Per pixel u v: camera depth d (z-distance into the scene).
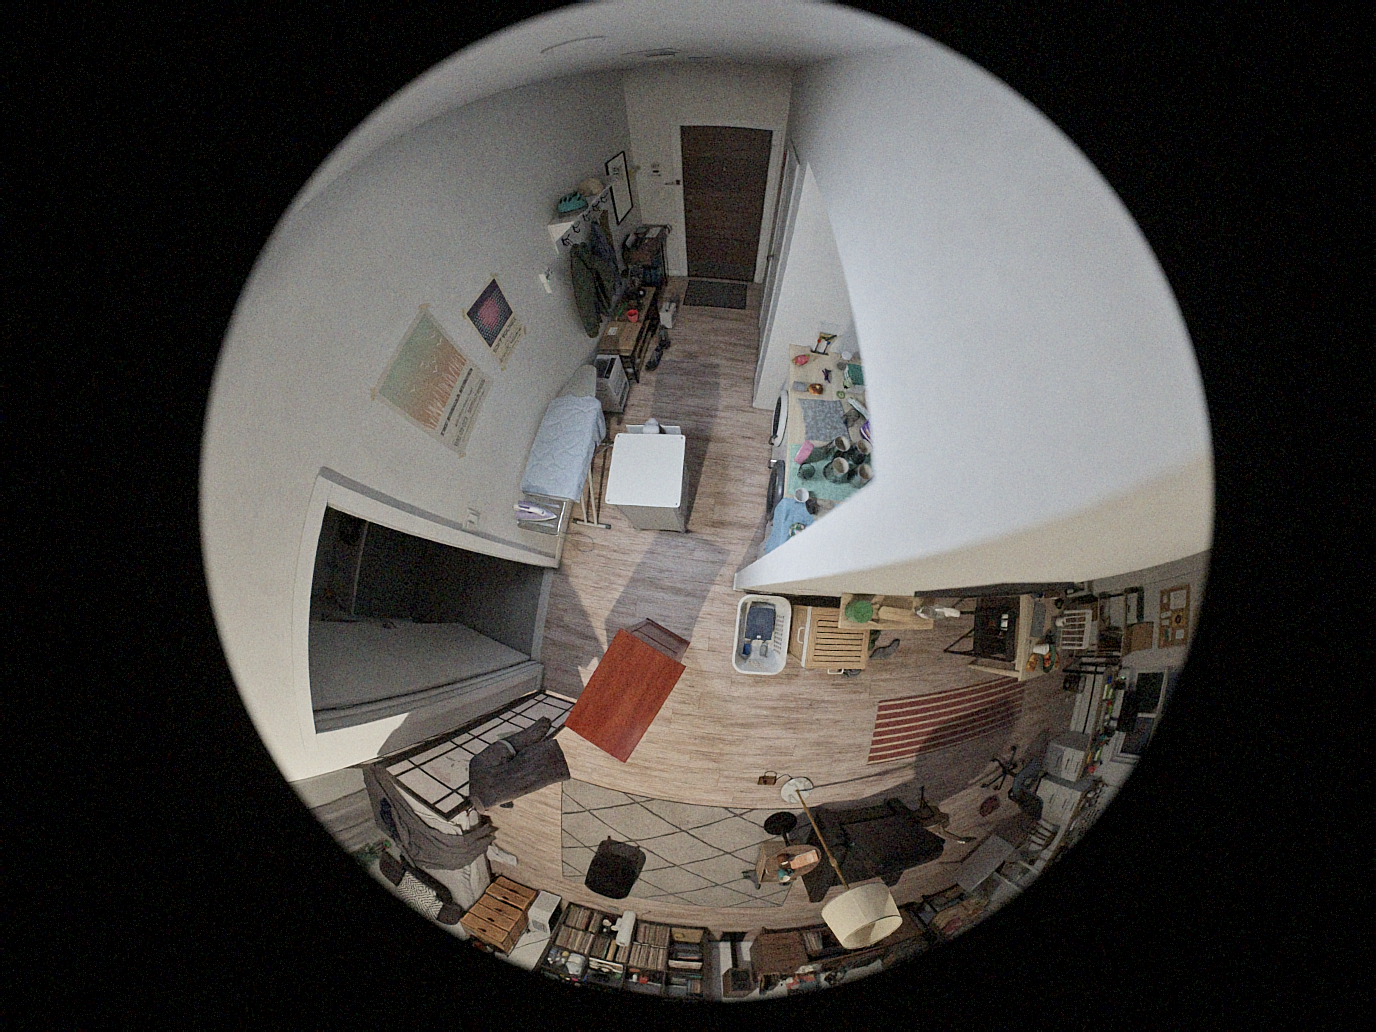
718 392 3.026
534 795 1.830
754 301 3.456
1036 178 0.069
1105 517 0.104
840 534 0.521
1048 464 0.133
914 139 0.198
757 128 1.659
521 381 1.684
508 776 0.906
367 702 0.755
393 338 0.738
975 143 0.107
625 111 1.490
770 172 2.107
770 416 2.946
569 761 1.986
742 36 0.232
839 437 1.726
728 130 1.718
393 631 1.416
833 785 1.912
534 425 1.929
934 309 0.265
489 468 1.531
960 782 1.754
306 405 0.437
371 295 0.565
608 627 2.375
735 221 2.766
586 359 2.500
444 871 0.814
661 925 1.224
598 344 2.666
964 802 1.644
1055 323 0.111
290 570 0.400
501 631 2.323
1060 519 0.126
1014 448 0.167
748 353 3.184
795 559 0.796
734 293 3.492
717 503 2.690
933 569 0.371
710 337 3.254
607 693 1.430
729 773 1.992
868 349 0.458
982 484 0.203
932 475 0.279
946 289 0.237
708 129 1.723
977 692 2.079
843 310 1.708
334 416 0.563
